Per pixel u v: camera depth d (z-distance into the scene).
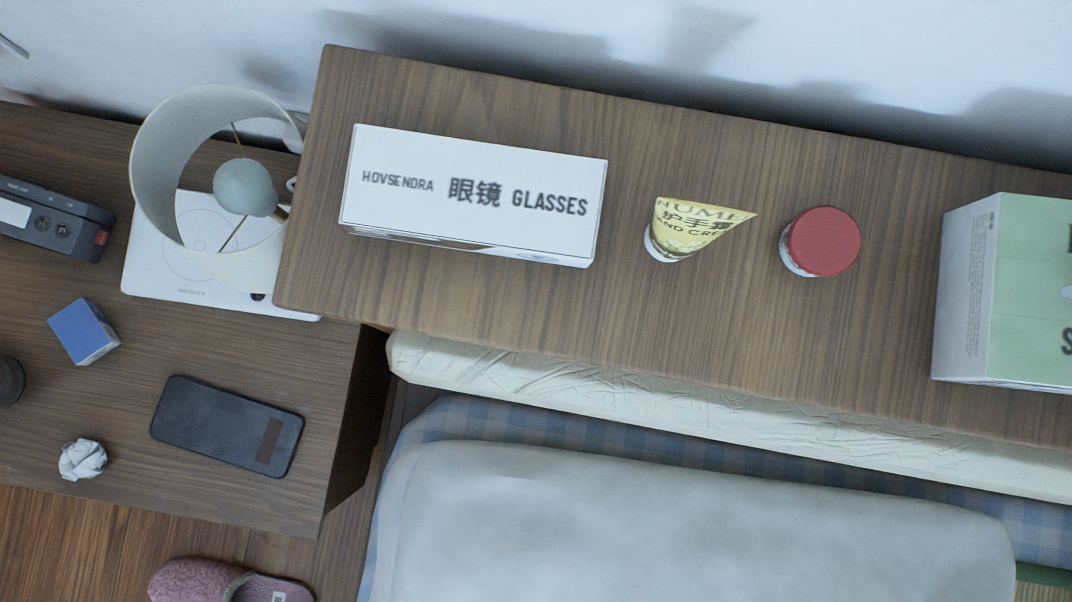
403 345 0.717
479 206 0.616
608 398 0.713
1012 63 0.561
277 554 1.607
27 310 1.109
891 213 0.655
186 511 1.090
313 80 0.862
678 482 1.032
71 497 1.616
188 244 1.092
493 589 1.005
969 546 1.034
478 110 0.662
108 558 1.607
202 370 1.103
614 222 0.655
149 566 1.606
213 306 1.093
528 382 0.714
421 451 1.061
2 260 1.114
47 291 1.110
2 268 1.113
